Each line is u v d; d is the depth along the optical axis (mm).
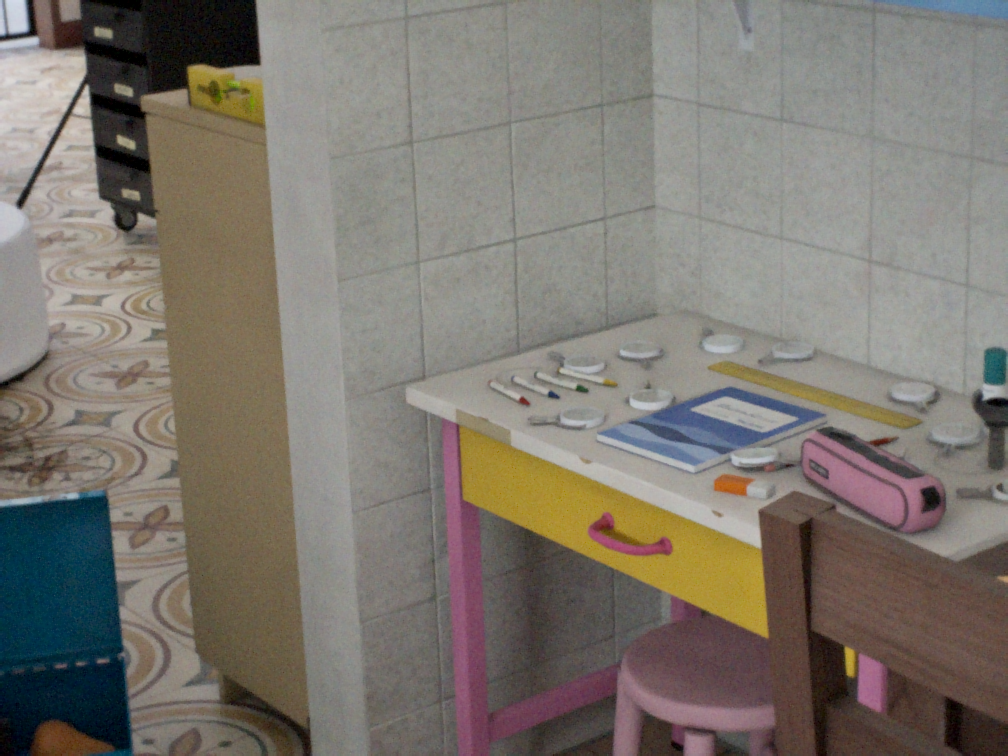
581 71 2750
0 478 4129
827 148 2604
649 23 2802
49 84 8021
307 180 2597
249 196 2783
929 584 1253
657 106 2833
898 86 2492
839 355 2668
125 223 5869
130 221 5876
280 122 2616
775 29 2629
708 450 2347
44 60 8515
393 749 2821
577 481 2436
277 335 2806
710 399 2505
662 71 2810
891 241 2555
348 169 2565
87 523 2987
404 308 2665
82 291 5343
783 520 1333
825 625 1340
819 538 1327
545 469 2480
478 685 2728
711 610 2297
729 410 2467
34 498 2953
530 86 2705
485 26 2641
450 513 2660
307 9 2512
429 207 2652
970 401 2492
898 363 2591
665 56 2799
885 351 2604
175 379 3066
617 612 3018
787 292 2717
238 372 2913
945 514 2175
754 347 2713
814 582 1340
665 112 2823
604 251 2846
